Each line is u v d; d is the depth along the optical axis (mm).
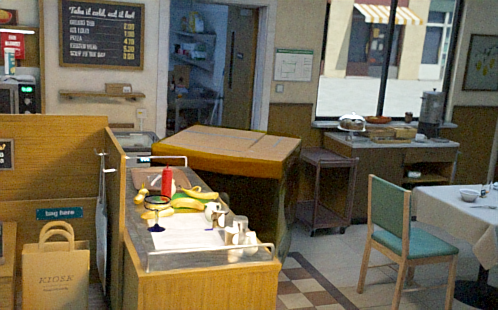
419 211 4425
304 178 6064
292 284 4375
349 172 5538
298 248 5074
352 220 5766
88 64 5014
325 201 5998
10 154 2747
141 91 5253
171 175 2879
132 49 5124
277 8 5523
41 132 2780
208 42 7572
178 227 2585
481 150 6807
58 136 2812
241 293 2273
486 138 6789
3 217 2791
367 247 4241
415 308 4170
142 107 5291
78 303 2534
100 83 5110
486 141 6800
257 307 2315
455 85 6470
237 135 4538
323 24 5732
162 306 2165
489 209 4095
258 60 5714
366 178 5621
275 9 5506
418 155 5773
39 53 4869
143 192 2913
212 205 2668
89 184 2920
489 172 6943
